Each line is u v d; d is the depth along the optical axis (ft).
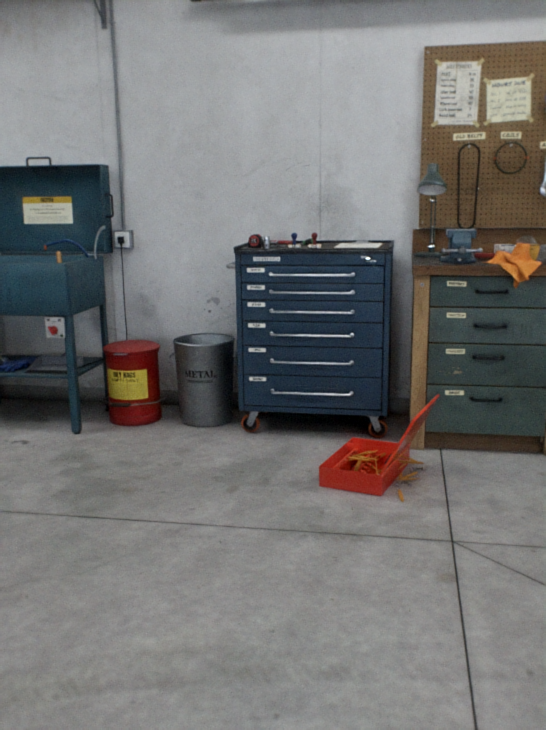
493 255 11.962
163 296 14.086
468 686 6.157
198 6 12.773
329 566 8.167
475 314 11.163
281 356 12.171
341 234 13.234
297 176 13.136
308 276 11.789
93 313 14.416
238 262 11.950
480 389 11.409
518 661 6.475
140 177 13.637
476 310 11.147
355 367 11.995
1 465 11.385
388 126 12.677
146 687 6.200
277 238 13.451
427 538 8.795
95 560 8.374
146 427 13.153
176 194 13.592
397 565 8.169
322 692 6.108
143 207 13.757
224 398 13.102
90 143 13.656
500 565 8.137
